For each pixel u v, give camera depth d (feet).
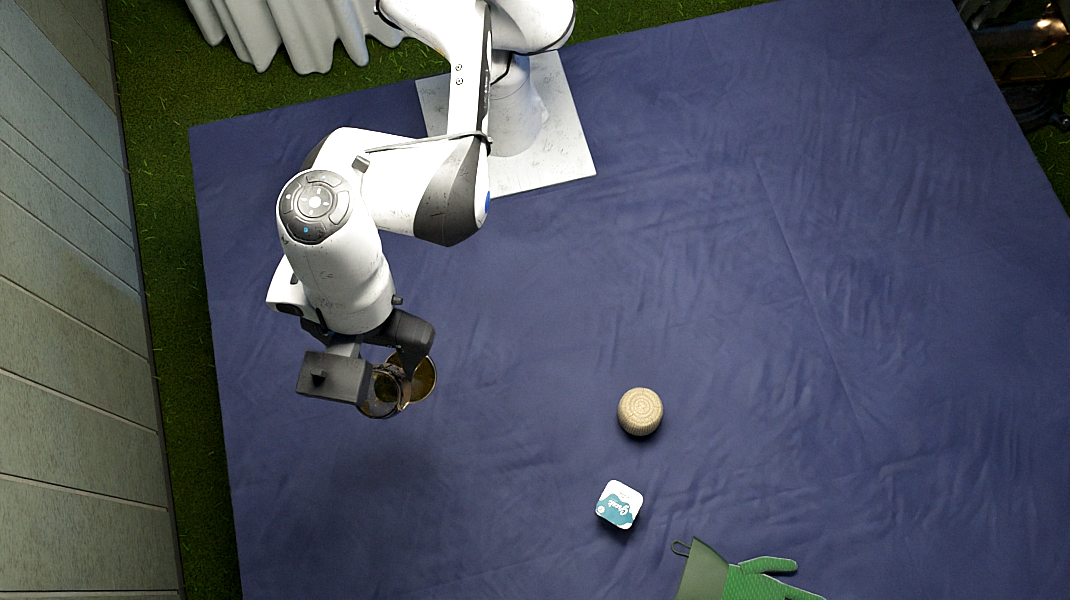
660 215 5.025
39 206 5.877
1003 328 4.755
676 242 4.960
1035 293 4.831
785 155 5.170
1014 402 4.600
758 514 4.391
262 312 4.814
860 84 5.355
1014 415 4.574
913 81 5.361
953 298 4.823
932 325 4.764
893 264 4.902
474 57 2.601
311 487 4.453
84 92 7.302
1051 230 4.976
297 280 2.722
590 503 4.415
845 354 4.704
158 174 7.818
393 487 4.451
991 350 4.708
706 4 8.496
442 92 5.308
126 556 5.717
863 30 5.507
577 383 4.652
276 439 4.547
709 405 4.603
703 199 5.063
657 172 5.131
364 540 4.353
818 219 5.010
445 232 2.524
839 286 4.853
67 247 6.134
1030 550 4.318
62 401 5.440
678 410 4.594
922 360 4.689
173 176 7.809
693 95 5.332
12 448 4.737
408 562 4.313
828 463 4.485
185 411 6.999
